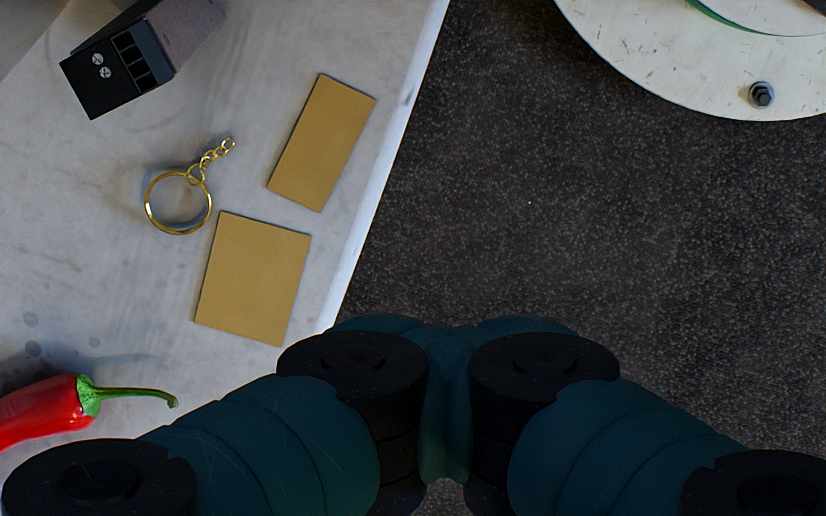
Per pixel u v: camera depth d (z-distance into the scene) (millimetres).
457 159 1205
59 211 491
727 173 1145
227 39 458
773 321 1171
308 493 116
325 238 469
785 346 1174
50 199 491
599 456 110
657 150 1156
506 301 1232
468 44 1174
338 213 465
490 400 122
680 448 105
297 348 135
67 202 489
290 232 471
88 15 467
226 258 479
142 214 484
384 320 141
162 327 495
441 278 1241
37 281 502
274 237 473
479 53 1174
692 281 1181
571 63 1155
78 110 478
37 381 503
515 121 1182
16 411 497
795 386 1182
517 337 133
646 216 1175
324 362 130
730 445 106
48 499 108
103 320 500
